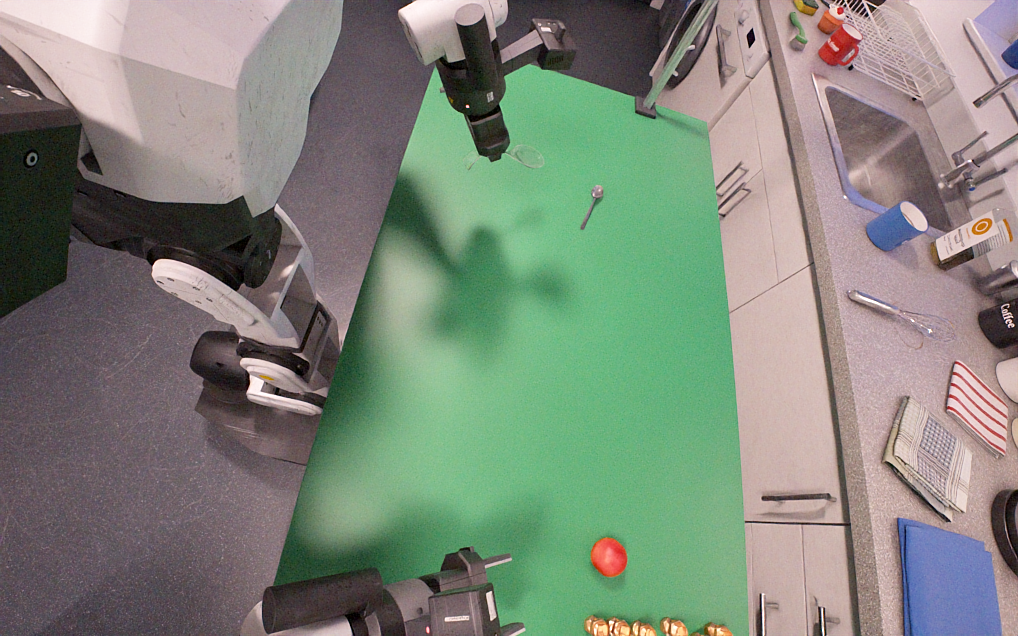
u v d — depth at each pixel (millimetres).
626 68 2513
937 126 1264
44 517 1127
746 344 1152
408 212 838
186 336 1406
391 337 735
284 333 659
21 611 1034
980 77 1168
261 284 578
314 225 1667
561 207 927
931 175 1152
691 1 2130
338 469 639
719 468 773
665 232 966
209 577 1170
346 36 2116
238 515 1246
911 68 1393
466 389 729
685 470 757
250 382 1113
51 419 1222
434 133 931
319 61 339
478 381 738
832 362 826
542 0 2614
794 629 786
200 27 187
